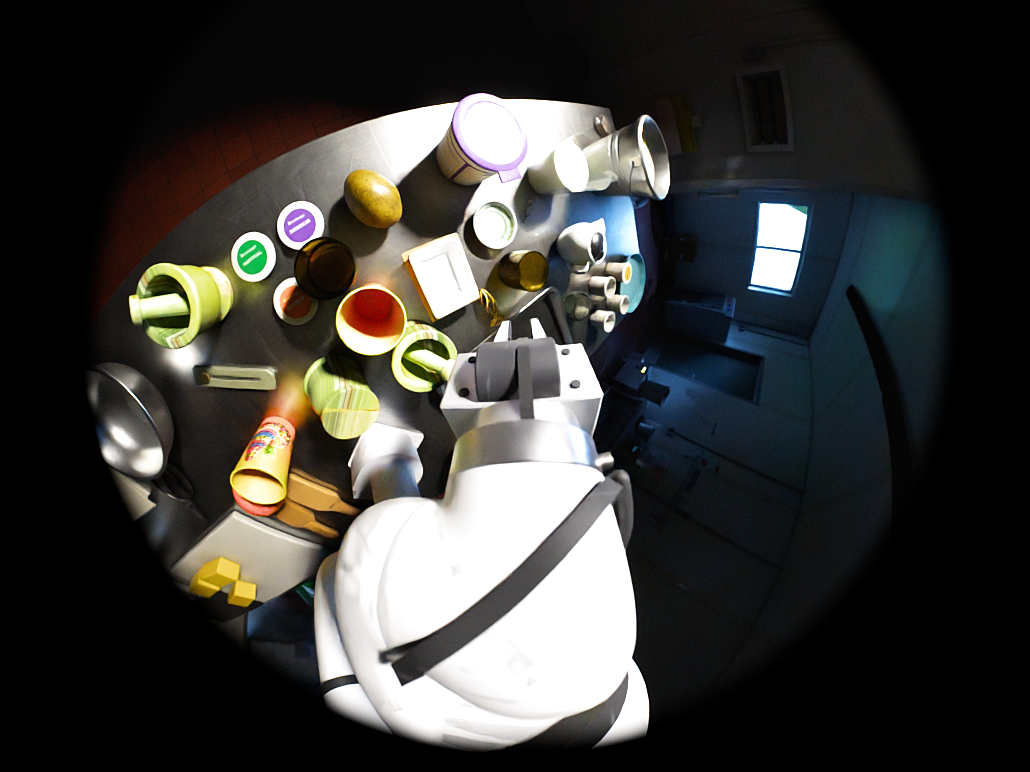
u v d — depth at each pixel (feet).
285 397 0.751
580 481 0.209
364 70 1.946
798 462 3.421
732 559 2.595
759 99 1.425
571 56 2.949
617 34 2.272
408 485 0.873
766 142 1.809
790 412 4.843
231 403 0.543
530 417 0.296
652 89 2.739
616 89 3.214
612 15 1.992
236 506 0.466
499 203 1.246
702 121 2.511
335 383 0.724
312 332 0.822
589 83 3.481
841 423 2.342
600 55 2.829
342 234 0.829
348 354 0.958
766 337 8.018
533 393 0.347
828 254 4.316
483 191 1.230
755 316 8.779
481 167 0.838
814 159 1.336
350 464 1.003
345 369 0.808
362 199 0.695
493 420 0.307
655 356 11.341
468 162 0.843
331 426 0.644
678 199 9.401
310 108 1.724
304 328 0.793
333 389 0.708
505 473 0.211
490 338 1.397
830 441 2.533
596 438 7.305
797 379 5.509
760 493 3.614
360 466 0.880
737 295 9.272
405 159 0.910
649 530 4.626
